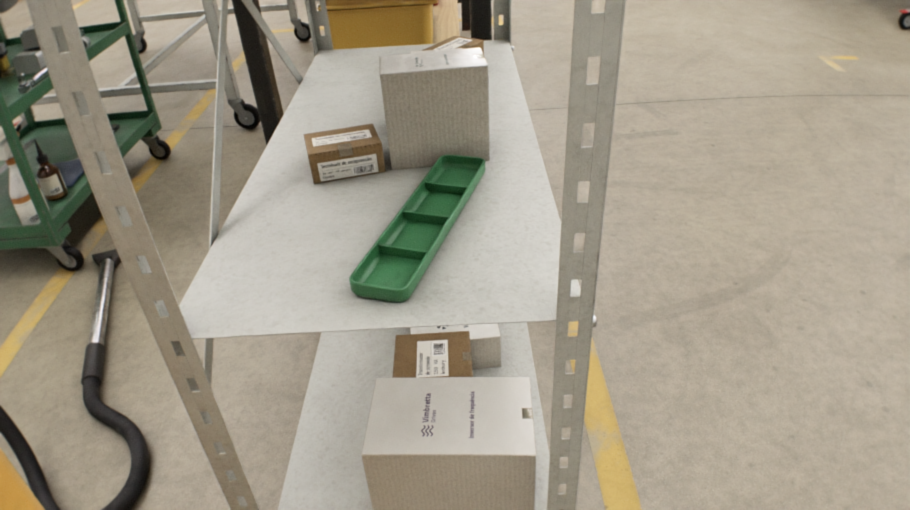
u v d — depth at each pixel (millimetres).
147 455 1140
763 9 3432
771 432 1125
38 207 1535
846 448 1078
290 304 633
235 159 2207
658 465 1086
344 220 763
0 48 1680
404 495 828
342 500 931
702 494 1033
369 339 1215
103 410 1220
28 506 434
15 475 424
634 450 1114
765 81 2527
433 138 846
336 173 844
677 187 1865
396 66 812
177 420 1234
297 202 806
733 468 1070
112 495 1093
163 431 1212
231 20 3865
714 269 1529
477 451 778
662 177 1921
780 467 1062
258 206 803
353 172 850
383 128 988
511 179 824
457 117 832
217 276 681
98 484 1113
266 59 1514
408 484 814
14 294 1615
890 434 1090
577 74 451
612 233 1684
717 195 1814
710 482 1051
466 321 595
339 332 1238
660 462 1090
